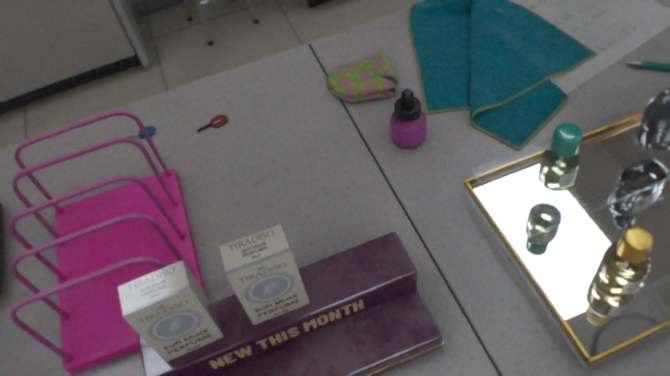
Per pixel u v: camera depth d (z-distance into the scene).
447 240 0.705
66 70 2.339
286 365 0.604
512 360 0.605
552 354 0.604
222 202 0.790
